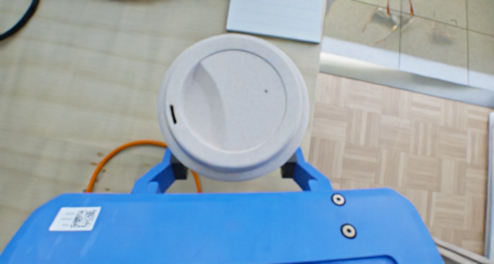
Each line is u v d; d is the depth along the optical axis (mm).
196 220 109
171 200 117
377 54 1095
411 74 1091
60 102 231
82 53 240
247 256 98
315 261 98
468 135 1080
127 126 234
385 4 1138
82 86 235
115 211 109
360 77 1066
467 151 1068
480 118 1098
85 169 225
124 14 249
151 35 248
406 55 1108
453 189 1037
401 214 118
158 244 99
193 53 132
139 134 234
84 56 239
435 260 99
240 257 97
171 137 136
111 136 231
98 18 246
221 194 123
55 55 237
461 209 1027
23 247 89
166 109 126
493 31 1176
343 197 124
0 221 211
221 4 259
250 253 99
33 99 229
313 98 253
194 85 136
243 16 253
